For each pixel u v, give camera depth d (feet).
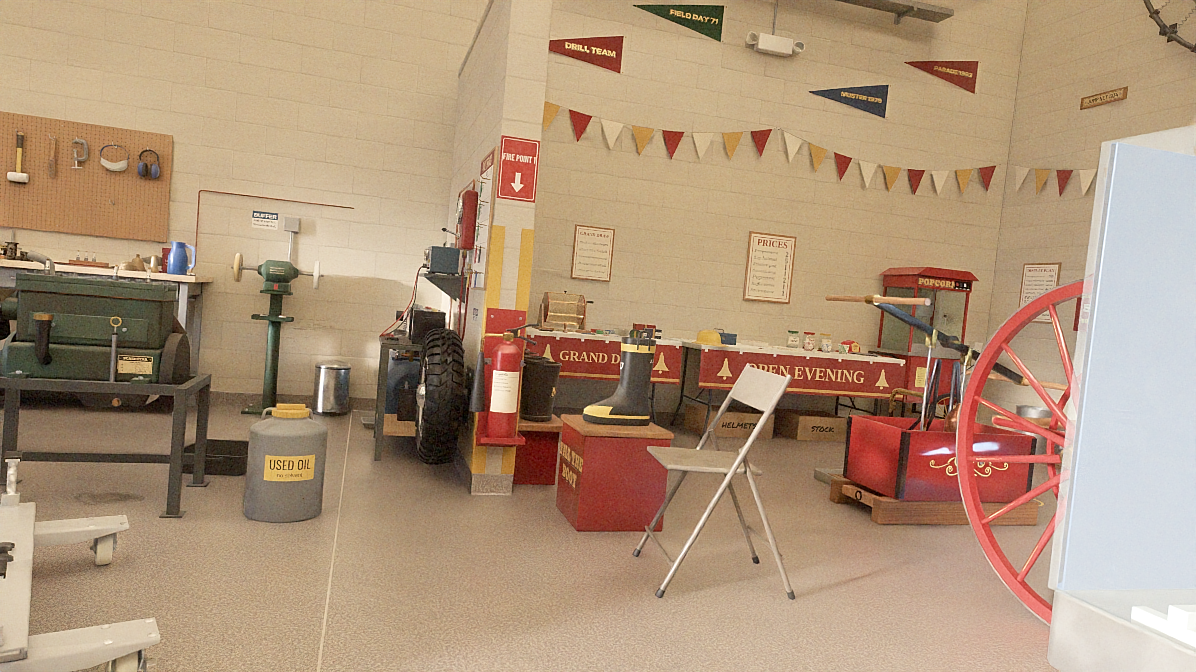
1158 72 20.246
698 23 21.404
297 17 18.548
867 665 7.649
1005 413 9.974
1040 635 8.870
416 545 9.917
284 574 8.606
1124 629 2.799
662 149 21.391
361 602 8.037
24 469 11.860
